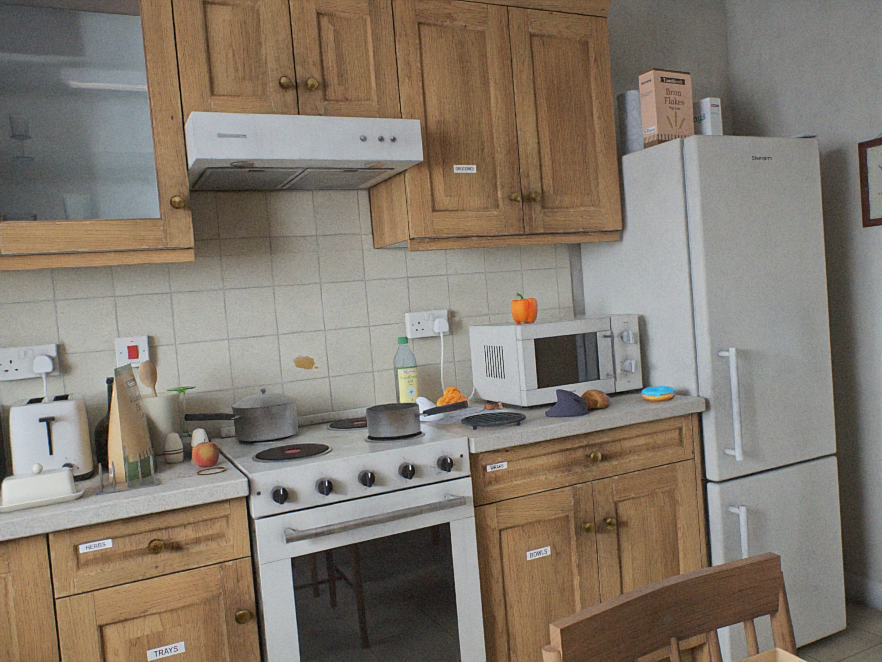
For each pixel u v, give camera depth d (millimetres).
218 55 1906
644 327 2474
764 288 2328
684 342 2314
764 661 756
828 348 2459
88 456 1756
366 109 2077
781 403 2363
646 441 2166
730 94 3119
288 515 1672
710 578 968
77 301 2043
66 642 1507
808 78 2788
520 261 2664
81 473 1731
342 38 2047
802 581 2410
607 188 2444
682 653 2313
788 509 2380
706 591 966
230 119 1790
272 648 1658
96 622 1531
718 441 2246
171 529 1601
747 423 2298
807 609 2421
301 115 1866
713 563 2291
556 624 856
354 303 2392
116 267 2085
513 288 2652
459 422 2125
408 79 2132
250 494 1647
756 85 2999
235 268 2228
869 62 2572
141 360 2087
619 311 2581
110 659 1549
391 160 1974
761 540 2328
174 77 1855
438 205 2183
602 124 2433
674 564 2217
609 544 2106
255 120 1816
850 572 2823
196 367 2181
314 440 2002
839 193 2718
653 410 2122
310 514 1694
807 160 2410
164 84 1845
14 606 1467
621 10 2866
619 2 2862
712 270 2231
